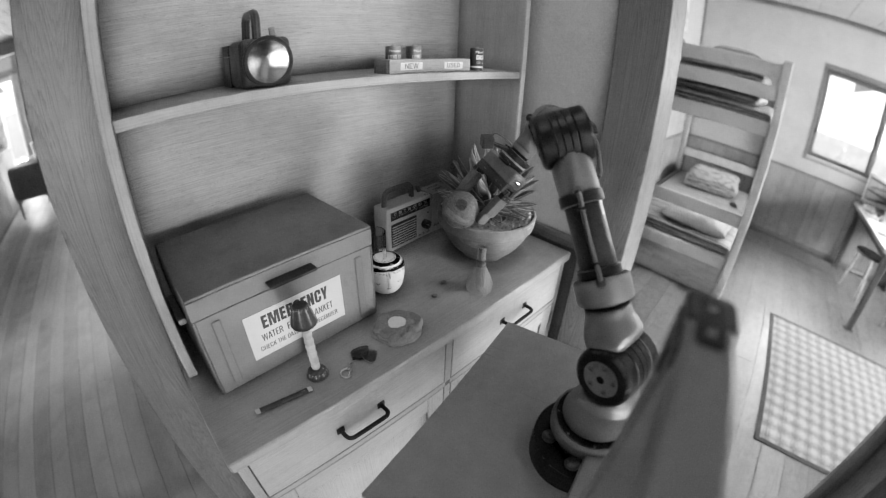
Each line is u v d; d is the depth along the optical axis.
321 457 0.685
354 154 1.035
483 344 0.980
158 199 0.700
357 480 0.826
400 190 1.211
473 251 1.011
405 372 0.776
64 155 0.524
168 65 0.608
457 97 1.210
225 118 0.745
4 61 3.825
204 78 0.674
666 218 2.698
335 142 0.977
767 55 2.908
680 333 0.180
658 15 0.729
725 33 3.135
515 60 1.011
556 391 0.713
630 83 0.849
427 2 0.981
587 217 0.455
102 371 1.656
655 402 0.213
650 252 2.784
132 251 0.699
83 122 0.531
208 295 0.547
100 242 0.637
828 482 0.802
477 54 0.903
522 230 0.972
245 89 0.589
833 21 2.250
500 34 1.009
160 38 0.572
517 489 0.536
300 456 0.640
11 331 1.756
